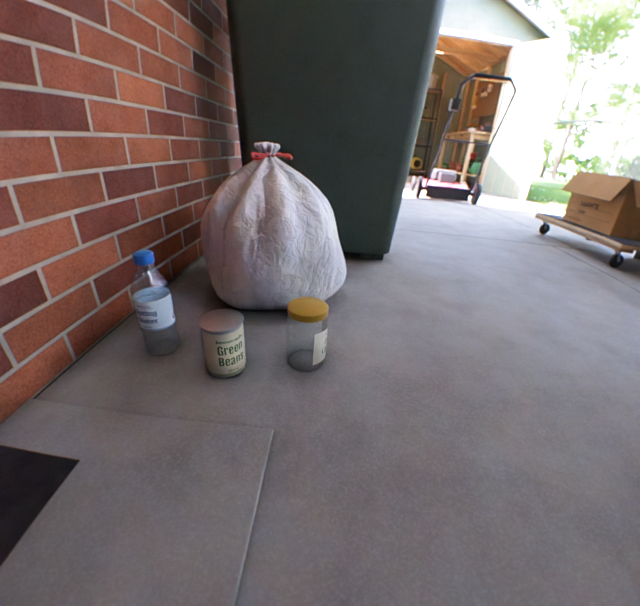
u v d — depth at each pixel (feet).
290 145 3.128
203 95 3.211
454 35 11.498
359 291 3.005
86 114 1.697
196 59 2.938
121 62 1.908
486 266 4.007
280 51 2.677
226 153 4.117
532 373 1.995
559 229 7.238
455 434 1.518
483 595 0.908
